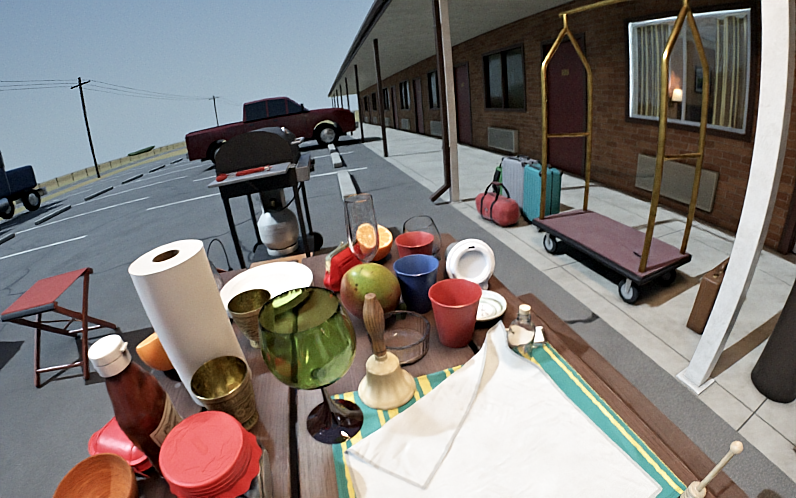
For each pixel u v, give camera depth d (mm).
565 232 2096
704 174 2519
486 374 456
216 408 333
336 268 689
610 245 1852
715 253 2028
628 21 2922
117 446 286
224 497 212
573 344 876
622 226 2106
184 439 242
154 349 430
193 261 365
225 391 401
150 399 258
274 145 1774
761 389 877
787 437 662
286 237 2277
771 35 549
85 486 228
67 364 1249
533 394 408
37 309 1085
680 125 2707
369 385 424
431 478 310
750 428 767
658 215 2882
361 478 315
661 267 1535
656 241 1832
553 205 2625
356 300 531
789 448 623
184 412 395
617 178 3817
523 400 401
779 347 818
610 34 3257
